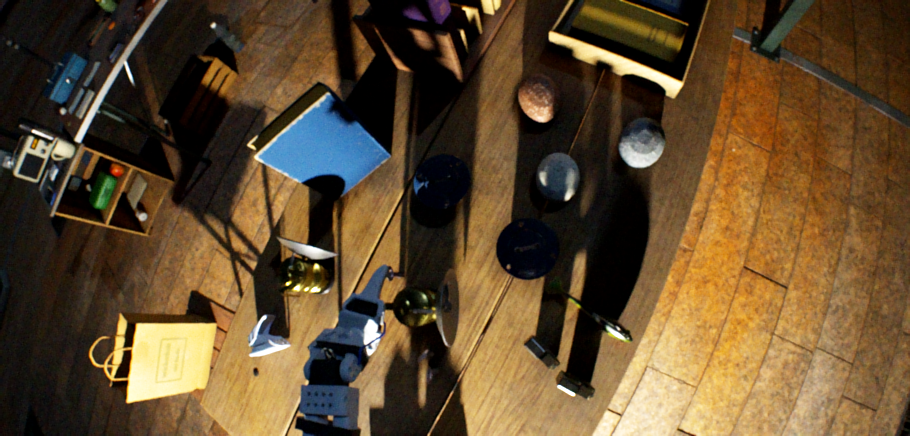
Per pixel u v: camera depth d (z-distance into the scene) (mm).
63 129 1271
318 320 551
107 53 1086
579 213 510
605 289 476
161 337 740
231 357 568
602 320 437
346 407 284
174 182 1742
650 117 522
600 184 513
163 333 747
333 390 289
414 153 588
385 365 511
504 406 463
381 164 595
